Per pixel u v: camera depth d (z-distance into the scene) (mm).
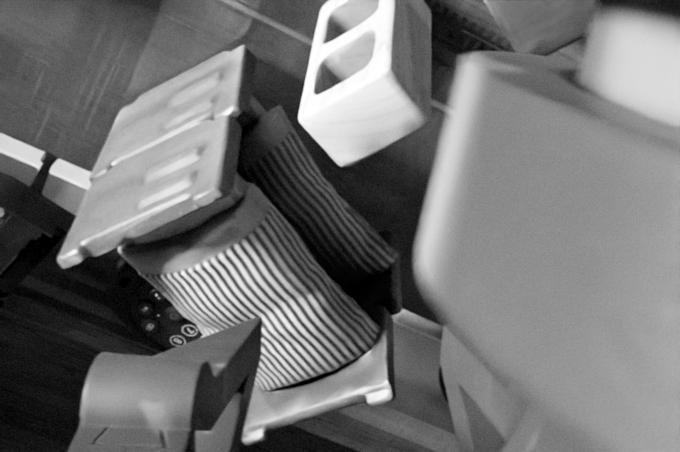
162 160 381
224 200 379
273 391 440
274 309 399
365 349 423
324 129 349
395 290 444
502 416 205
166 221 361
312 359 418
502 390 205
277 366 421
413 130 346
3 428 2224
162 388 184
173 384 184
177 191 357
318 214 433
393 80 335
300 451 2182
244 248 381
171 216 359
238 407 234
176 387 184
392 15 358
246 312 400
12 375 2102
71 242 376
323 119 347
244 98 388
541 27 349
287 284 393
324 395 422
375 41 363
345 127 348
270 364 421
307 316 402
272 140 414
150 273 395
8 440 2251
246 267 385
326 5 397
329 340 412
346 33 369
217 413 207
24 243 448
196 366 187
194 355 218
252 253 383
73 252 370
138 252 393
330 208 436
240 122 412
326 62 369
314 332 407
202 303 398
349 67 371
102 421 182
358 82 338
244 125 413
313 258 403
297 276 394
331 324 408
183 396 183
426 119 344
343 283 453
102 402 183
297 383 436
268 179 419
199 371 186
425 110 344
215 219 380
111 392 183
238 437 235
